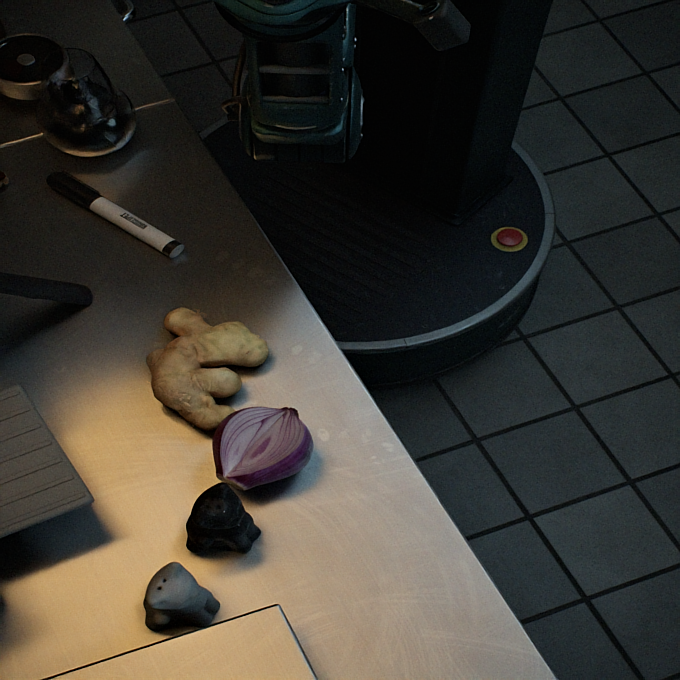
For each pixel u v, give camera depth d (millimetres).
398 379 1954
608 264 2168
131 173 1187
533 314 2121
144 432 1065
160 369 1056
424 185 1880
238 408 1076
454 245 1898
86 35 1263
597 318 2119
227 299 1126
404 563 1015
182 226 1161
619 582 1909
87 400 1078
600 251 2180
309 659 979
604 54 2382
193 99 2321
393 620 994
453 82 1610
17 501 960
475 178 1836
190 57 2366
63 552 1016
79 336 1106
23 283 1066
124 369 1092
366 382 1949
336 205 1928
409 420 2027
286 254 1885
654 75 2360
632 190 2240
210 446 1060
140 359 1097
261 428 1022
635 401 2049
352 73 1067
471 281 1869
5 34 1248
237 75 1088
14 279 1061
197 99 2321
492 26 1469
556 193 2235
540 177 1958
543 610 1888
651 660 1856
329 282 1865
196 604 942
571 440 2015
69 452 1056
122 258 1144
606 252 2179
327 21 720
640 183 2247
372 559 1016
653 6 2438
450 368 1977
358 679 972
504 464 1994
